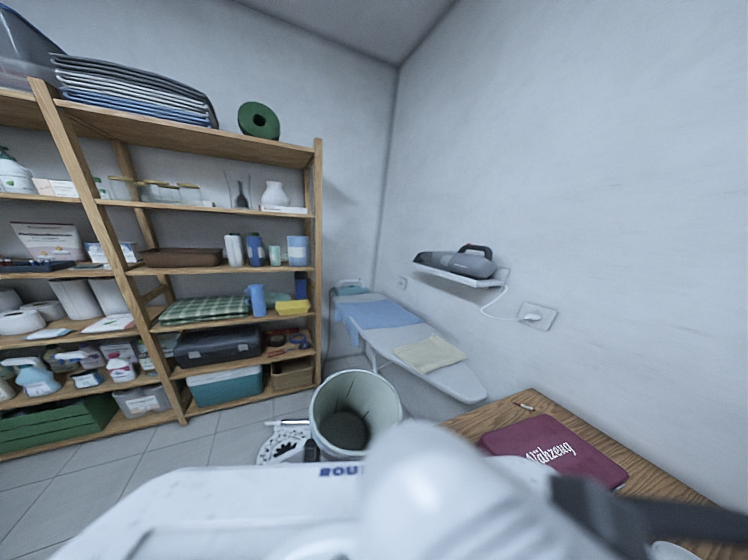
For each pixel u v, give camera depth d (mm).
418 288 1173
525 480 97
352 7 855
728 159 362
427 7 839
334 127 1167
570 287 570
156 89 678
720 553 335
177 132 756
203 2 833
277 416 1310
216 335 1210
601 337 524
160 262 906
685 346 416
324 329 1728
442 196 955
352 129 1203
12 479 935
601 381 531
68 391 957
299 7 867
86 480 946
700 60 377
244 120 804
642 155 443
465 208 850
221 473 108
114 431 1087
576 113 529
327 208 1335
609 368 516
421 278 1142
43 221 921
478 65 749
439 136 940
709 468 404
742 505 377
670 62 404
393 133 1261
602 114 489
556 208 583
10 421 917
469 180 822
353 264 1572
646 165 440
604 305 514
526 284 669
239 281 1326
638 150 447
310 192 1260
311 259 1437
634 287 469
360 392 201
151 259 889
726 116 360
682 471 432
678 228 412
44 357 1016
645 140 438
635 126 448
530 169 631
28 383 889
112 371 987
